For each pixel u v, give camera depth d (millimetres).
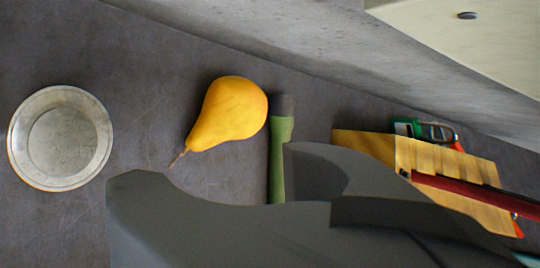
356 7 284
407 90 543
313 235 66
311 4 301
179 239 69
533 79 249
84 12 319
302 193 123
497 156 622
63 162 188
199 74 357
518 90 286
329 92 441
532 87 268
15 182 248
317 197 114
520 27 174
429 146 363
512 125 636
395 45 349
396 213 67
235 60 384
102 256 260
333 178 103
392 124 482
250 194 342
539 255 571
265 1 318
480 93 460
